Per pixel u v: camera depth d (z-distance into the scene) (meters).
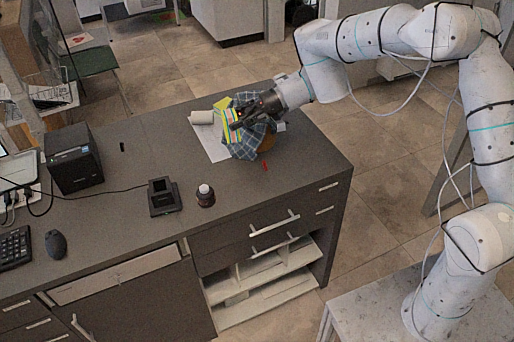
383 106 3.105
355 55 0.806
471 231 0.616
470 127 0.671
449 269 0.707
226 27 3.660
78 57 2.812
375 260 2.065
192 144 1.324
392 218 2.274
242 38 3.830
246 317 1.740
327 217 1.400
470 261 0.631
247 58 3.658
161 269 1.135
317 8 4.073
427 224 2.241
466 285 0.696
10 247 0.974
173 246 1.084
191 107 1.483
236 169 1.237
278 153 1.294
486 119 0.631
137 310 1.227
